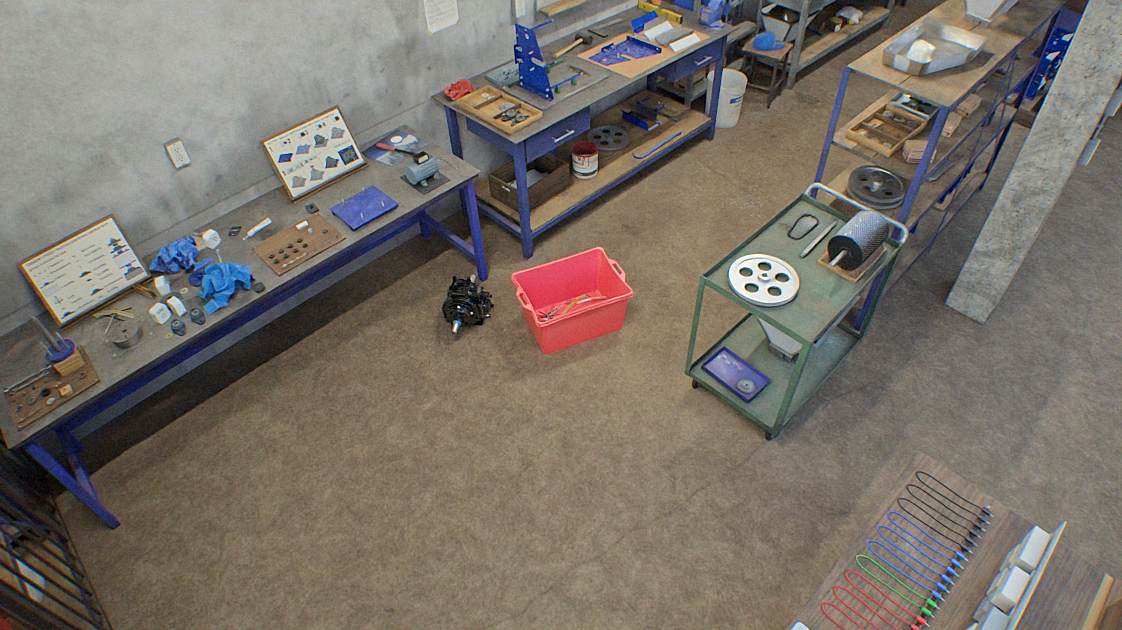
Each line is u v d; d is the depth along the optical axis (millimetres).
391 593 2737
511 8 3897
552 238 4268
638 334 3697
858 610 1894
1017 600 1684
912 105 3338
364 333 3746
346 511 2999
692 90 5226
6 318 2711
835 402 3351
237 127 3086
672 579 2757
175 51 2698
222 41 2822
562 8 4016
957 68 2901
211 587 2748
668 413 3335
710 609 2665
